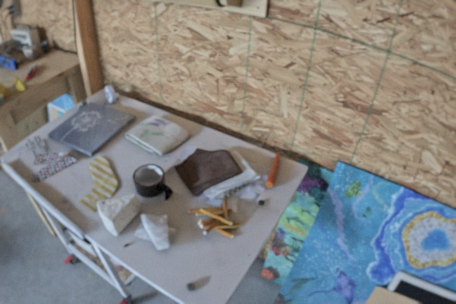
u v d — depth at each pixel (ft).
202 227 2.378
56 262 4.763
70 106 5.494
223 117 3.693
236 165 3.010
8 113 3.533
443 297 2.565
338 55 2.505
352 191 3.062
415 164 2.637
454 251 2.567
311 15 2.419
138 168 2.862
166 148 3.261
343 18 2.279
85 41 3.940
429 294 2.651
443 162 2.435
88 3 3.671
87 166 3.075
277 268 4.525
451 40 1.830
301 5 2.410
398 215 2.854
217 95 3.542
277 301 3.633
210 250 2.391
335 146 3.073
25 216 5.463
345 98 2.709
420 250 2.762
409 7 1.899
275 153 3.581
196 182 2.894
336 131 2.967
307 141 3.236
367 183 2.977
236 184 2.874
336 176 3.122
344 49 2.441
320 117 2.980
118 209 2.393
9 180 6.201
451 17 1.726
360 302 3.135
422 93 2.237
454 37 1.800
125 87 4.375
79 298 4.300
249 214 2.685
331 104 2.829
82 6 3.608
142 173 2.917
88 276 4.638
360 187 3.017
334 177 3.134
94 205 2.663
